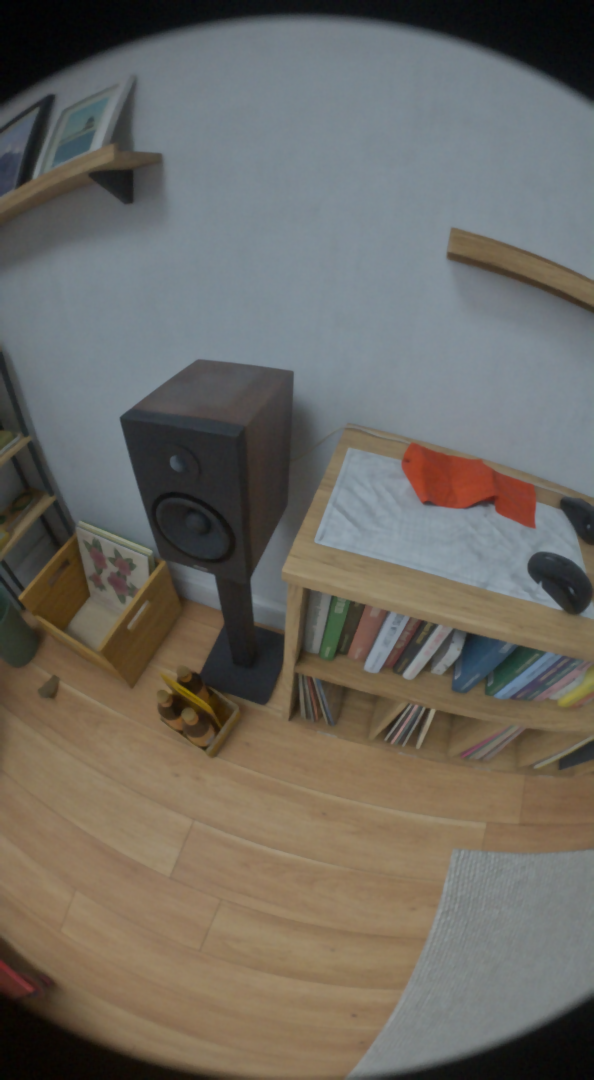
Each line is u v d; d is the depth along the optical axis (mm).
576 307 372
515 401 521
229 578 634
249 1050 267
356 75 189
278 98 247
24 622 1050
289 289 506
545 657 473
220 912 653
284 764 960
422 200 345
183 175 375
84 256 509
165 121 284
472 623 390
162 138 314
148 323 607
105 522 1155
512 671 526
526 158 229
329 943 602
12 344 706
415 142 273
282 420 569
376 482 537
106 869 685
